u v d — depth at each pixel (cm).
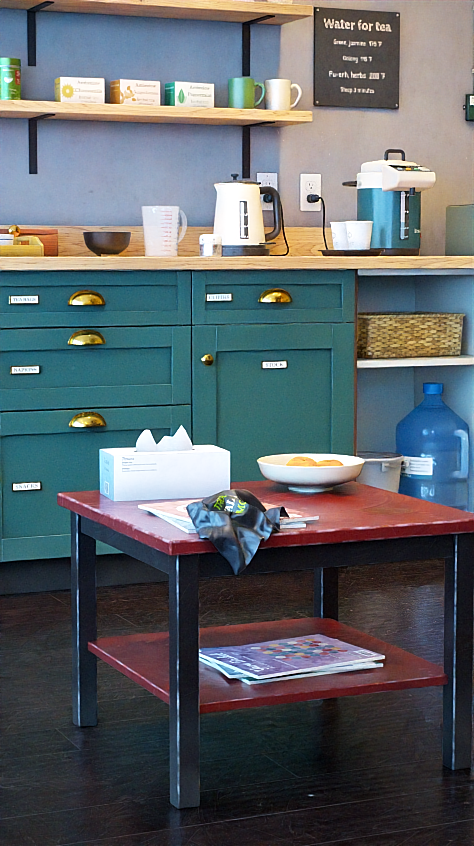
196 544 267.5
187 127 505.0
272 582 462.8
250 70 511.5
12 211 485.6
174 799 274.0
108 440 447.5
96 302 439.1
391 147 533.5
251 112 489.2
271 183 516.9
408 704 336.9
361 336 489.0
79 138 491.7
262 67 513.0
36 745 308.8
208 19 502.0
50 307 437.7
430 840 258.6
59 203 491.1
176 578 269.2
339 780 288.2
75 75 489.4
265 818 268.7
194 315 453.3
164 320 450.0
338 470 315.9
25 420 436.9
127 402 447.9
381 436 537.9
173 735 273.2
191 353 454.9
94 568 318.4
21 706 335.6
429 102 537.5
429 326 495.4
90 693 320.5
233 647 306.5
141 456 309.2
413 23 532.5
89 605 318.7
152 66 498.7
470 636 292.4
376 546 284.1
